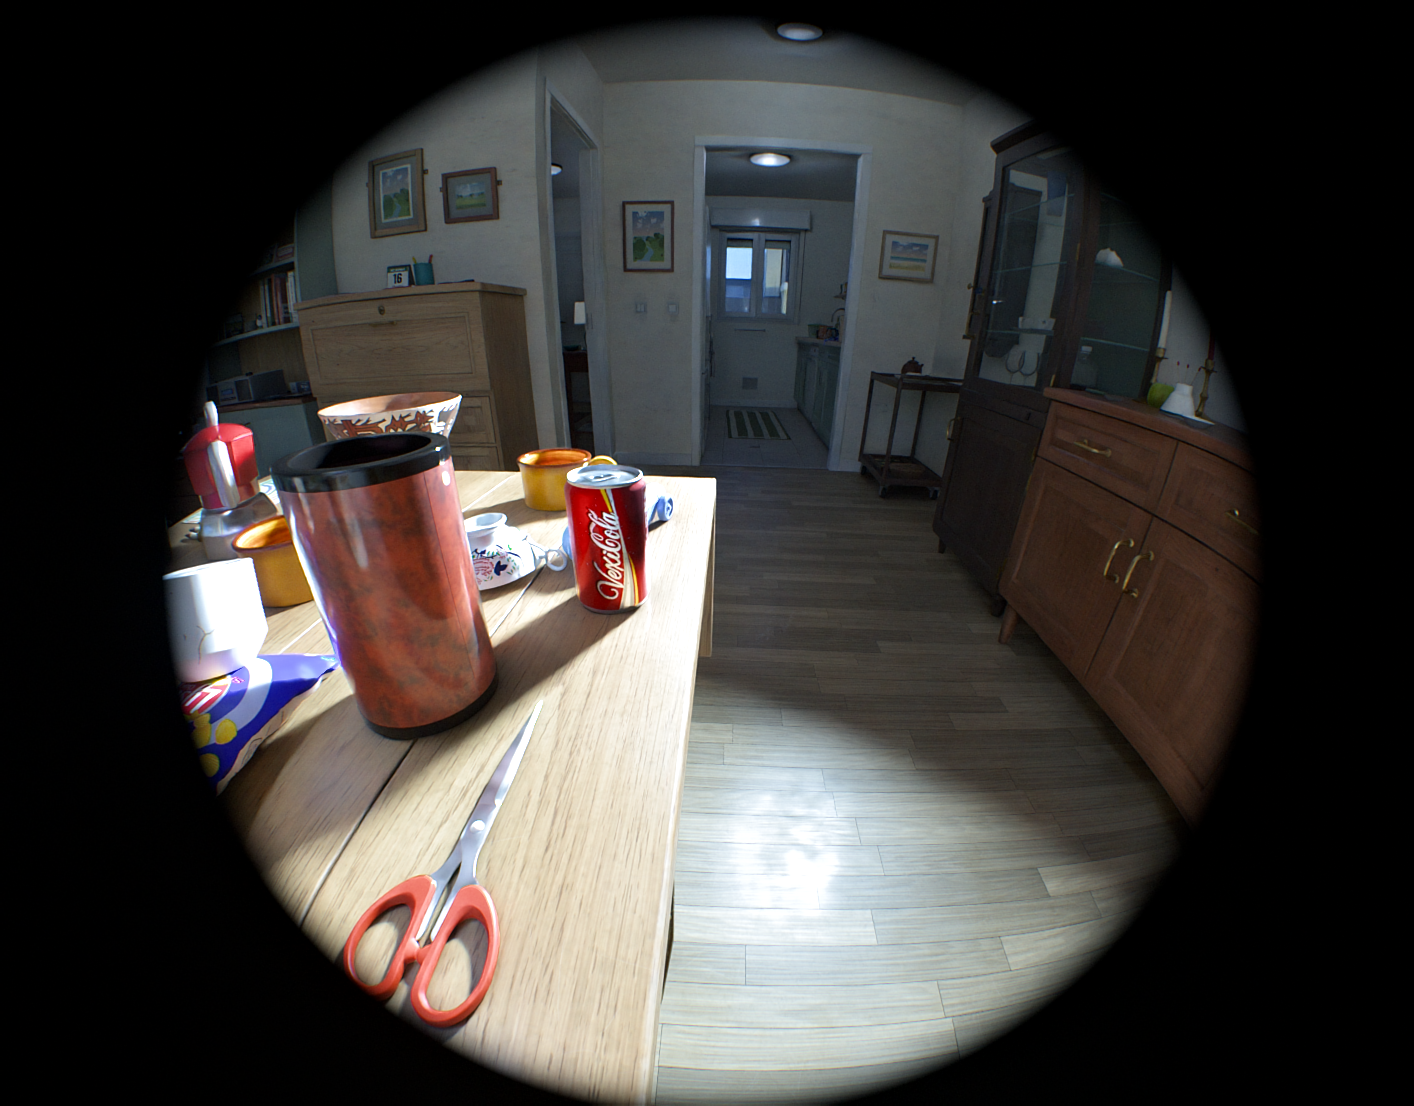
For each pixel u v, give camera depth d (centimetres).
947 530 215.9
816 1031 67.3
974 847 97.3
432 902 19.3
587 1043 15.1
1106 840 95.6
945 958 77.0
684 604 43.5
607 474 39.7
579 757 27.8
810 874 93.0
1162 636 91.0
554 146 365.1
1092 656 112.8
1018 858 94.1
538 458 67.9
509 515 62.2
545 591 45.0
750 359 620.7
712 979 75.1
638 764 27.5
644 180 283.0
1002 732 128.0
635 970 17.8
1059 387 140.5
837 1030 67.3
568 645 37.6
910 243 292.7
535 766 27.1
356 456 27.3
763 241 560.9
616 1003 16.6
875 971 75.8
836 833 101.5
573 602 43.3
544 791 25.6
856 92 253.2
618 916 19.8
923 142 264.6
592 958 18.1
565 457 69.4
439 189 186.2
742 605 185.9
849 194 499.3
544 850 22.4
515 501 67.1
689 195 286.6
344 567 22.5
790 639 166.5
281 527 44.6
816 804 108.2
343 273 201.7
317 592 23.6
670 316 321.2
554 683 33.6
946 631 173.0
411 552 24.0
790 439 460.9
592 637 38.6
